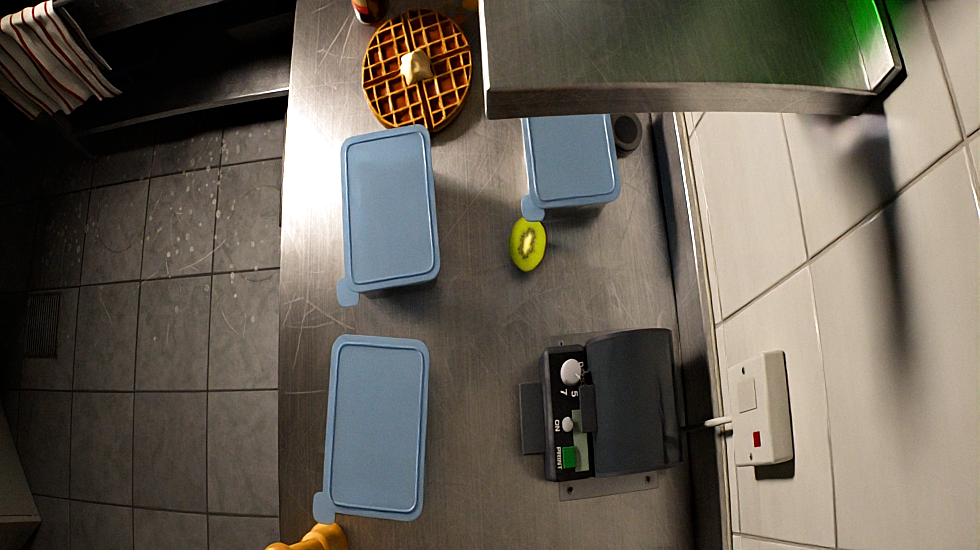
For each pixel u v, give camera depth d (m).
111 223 1.787
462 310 0.766
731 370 0.556
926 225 0.285
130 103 1.663
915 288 0.299
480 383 0.744
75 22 1.107
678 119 0.724
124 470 1.595
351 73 0.852
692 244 0.689
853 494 0.368
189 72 1.676
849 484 0.375
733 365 0.607
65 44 1.125
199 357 1.674
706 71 0.324
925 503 0.283
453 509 0.709
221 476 1.591
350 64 0.856
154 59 1.586
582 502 0.706
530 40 0.330
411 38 0.850
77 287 1.738
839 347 0.395
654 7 0.335
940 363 0.274
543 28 0.332
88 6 1.159
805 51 0.328
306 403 0.743
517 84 0.324
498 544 0.698
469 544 0.699
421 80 0.833
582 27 0.332
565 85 0.323
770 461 0.468
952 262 0.263
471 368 0.749
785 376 0.482
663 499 0.703
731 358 0.612
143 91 1.670
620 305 0.762
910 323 0.305
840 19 0.334
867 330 0.356
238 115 1.858
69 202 1.813
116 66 1.689
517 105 0.336
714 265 0.655
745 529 0.568
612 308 0.761
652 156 0.810
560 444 0.650
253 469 1.596
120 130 1.869
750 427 0.511
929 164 0.279
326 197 0.807
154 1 1.207
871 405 0.350
